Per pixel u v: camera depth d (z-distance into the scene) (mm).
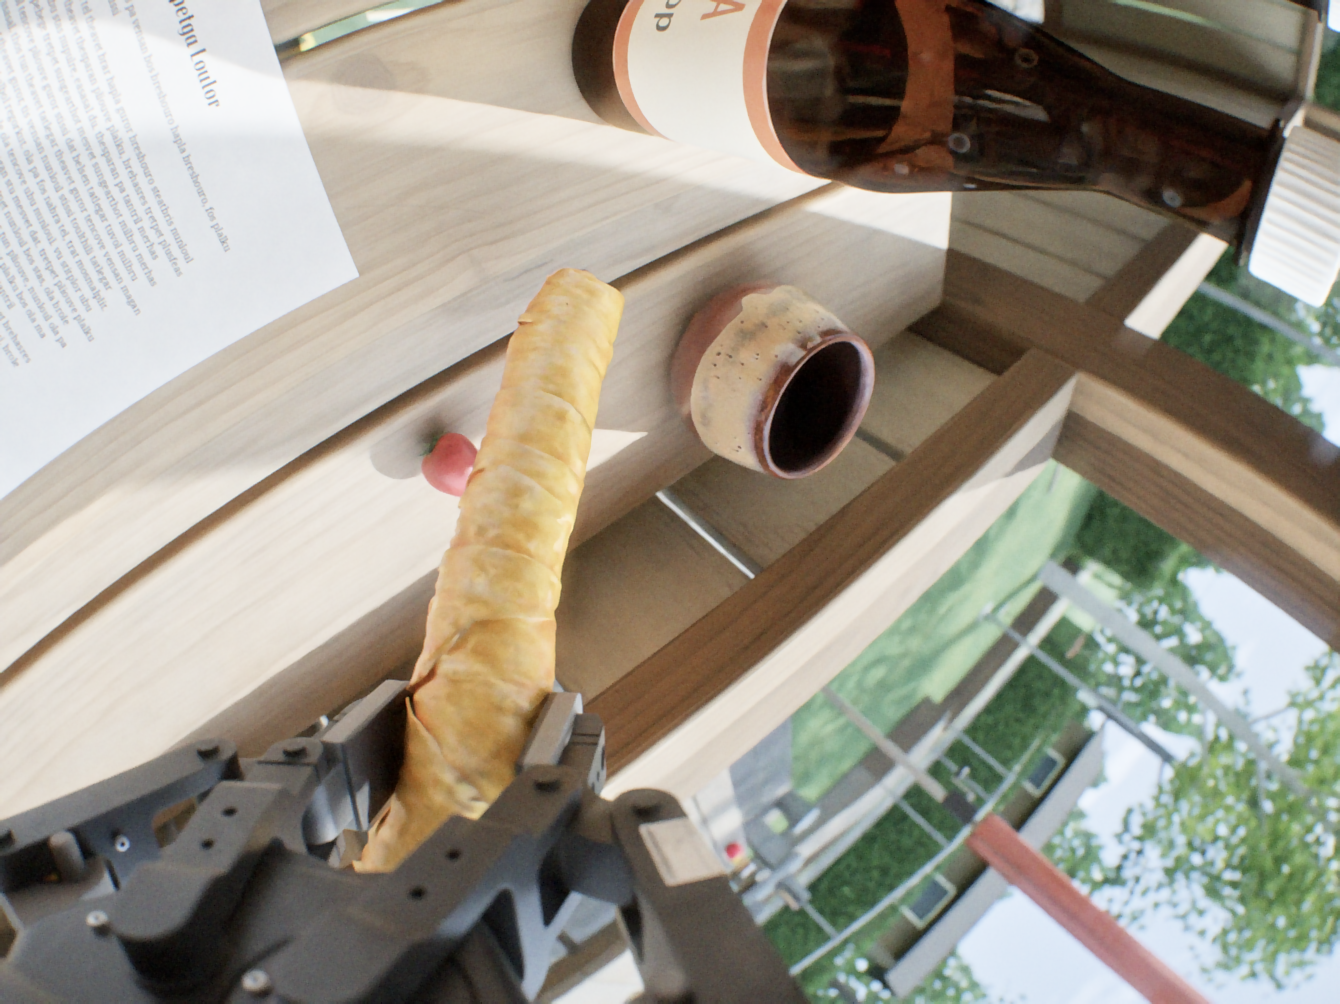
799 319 263
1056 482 5000
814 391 329
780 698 325
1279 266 79
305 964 51
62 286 131
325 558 241
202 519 208
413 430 240
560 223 232
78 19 96
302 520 226
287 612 241
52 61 97
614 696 283
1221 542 347
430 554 276
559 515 166
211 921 57
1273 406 334
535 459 167
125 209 135
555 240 234
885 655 4124
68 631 178
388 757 134
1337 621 281
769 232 301
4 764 169
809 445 317
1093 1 1327
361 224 186
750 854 5118
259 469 205
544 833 92
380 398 223
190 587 206
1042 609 7523
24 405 137
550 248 235
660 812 98
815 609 298
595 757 127
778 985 61
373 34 154
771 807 4547
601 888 98
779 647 289
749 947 68
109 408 158
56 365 140
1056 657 8651
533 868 88
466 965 63
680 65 156
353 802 117
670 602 355
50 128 107
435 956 62
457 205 203
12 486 143
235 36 130
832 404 319
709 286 297
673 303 289
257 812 80
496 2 170
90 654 186
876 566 311
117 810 78
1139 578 7001
